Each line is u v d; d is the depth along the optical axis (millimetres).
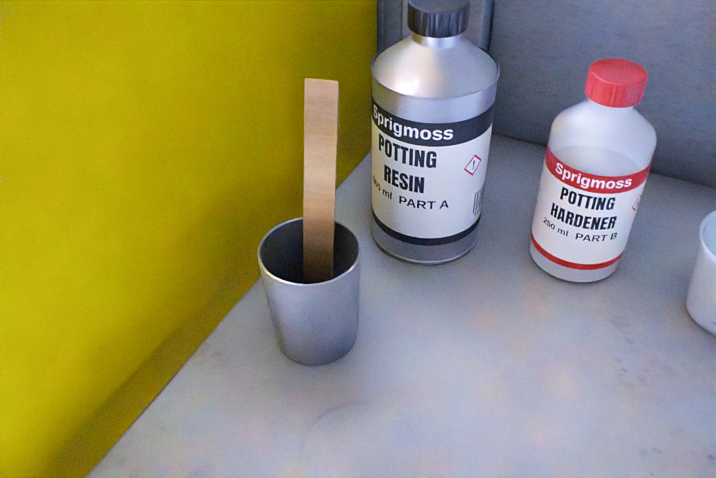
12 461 354
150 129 375
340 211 518
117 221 373
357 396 395
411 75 397
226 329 433
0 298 317
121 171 364
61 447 385
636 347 419
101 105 338
